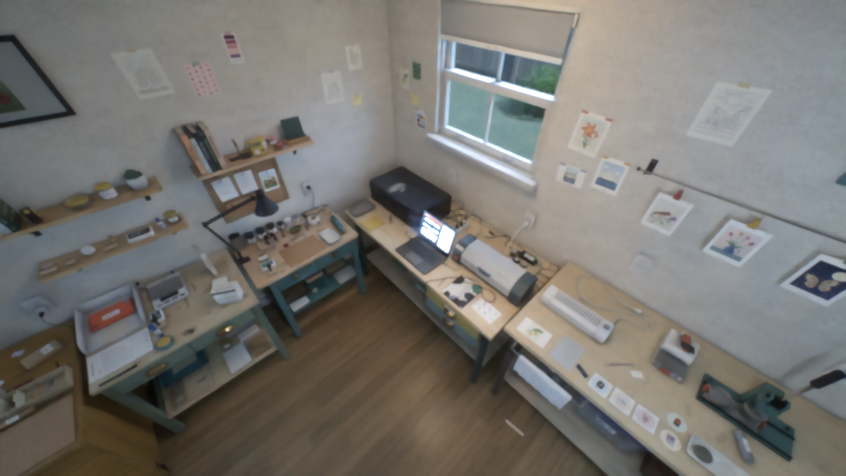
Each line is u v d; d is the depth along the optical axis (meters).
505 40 1.578
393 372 2.249
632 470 1.670
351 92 2.220
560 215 1.826
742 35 1.006
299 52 1.857
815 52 0.921
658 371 1.409
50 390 1.397
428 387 2.174
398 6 2.016
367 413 2.045
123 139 1.518
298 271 2.095
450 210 2.386
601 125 1.435
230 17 1.562
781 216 1.132
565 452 1.900
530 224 1.996
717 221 1.278
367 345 2.403
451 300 1.802
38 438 1.295
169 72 1.510
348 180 2.607
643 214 1.479
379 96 2.400
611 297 1.715
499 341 2.216
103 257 1.573
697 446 1.186
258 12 1.629
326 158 2.352
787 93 0.993
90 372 1.498
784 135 1.038
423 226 2.148
